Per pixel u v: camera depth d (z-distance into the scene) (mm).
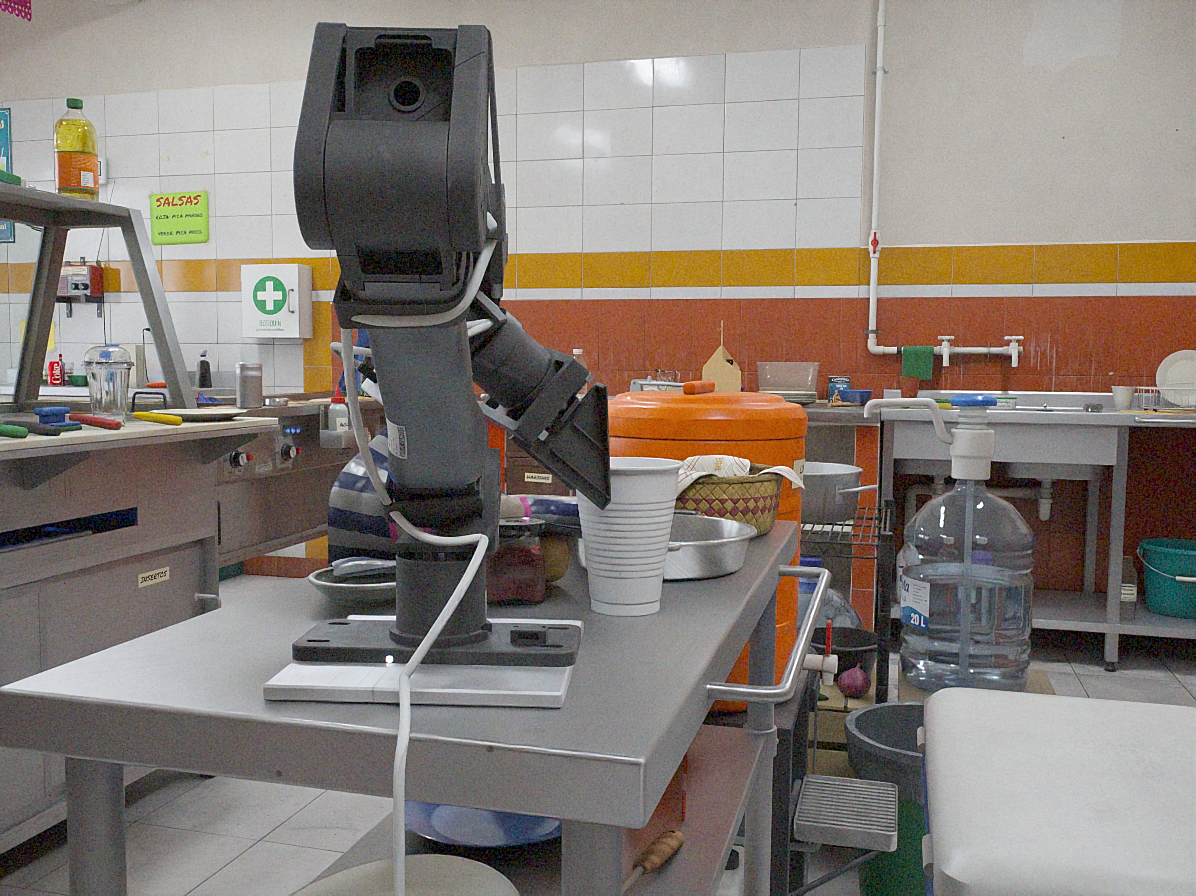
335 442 3233
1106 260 4222
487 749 595
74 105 2678
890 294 4448
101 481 2338
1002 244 4321
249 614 884
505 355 816
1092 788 859
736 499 1250
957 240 4370
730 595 972
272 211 5172
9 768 2129
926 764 997
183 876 2242
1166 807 823
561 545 1005
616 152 4706
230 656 759
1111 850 749
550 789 586
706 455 1552
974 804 825
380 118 573
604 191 4734
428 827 1103
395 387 628
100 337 5487
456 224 519
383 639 730
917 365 4390
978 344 4372
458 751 599
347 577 966
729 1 4537
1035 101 4253
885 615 2224
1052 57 4225
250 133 5171
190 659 751
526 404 836
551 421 834
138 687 686
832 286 4507
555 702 650
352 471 1033
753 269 4588
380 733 612
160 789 2691
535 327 4866
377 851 1069
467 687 659
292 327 5053
